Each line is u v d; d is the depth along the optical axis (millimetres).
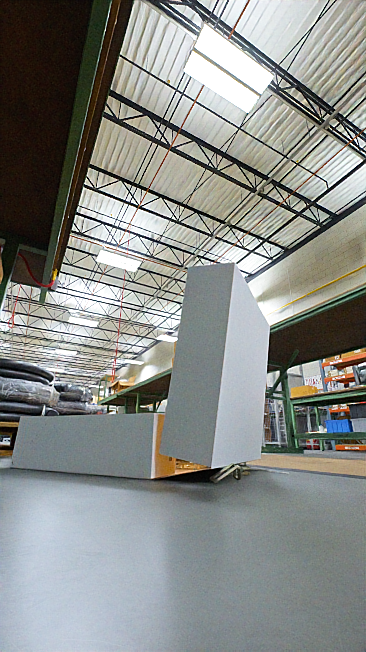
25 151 860
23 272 1479
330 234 8213
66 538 180
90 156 872
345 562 152
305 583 128
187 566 143
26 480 437
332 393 4463
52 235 1048
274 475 599
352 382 6197
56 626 94
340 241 7877
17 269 1455
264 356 788
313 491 395
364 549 173
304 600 114
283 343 2428
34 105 741
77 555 153
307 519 241
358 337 2258
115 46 627
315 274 8402
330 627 97
